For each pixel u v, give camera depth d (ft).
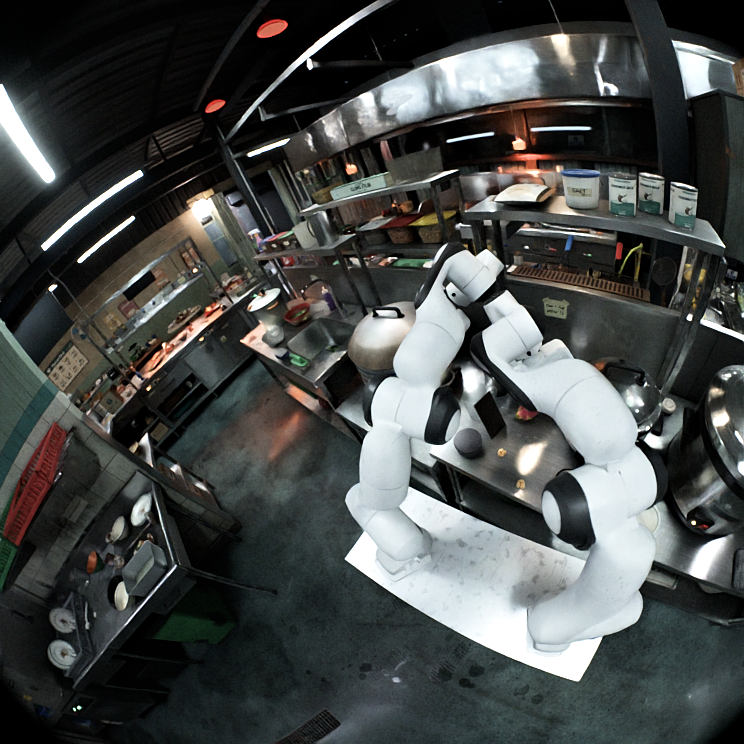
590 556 1.010
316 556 5.453
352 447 7.313
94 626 2.199
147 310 7.975
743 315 1.903
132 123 4.535
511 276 3.614
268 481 7.349
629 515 0.924
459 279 2.217
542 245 7.708
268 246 6.340
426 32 5.747
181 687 3.157
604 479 0.999
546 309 3.513
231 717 2.683
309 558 5.455
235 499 7.220
